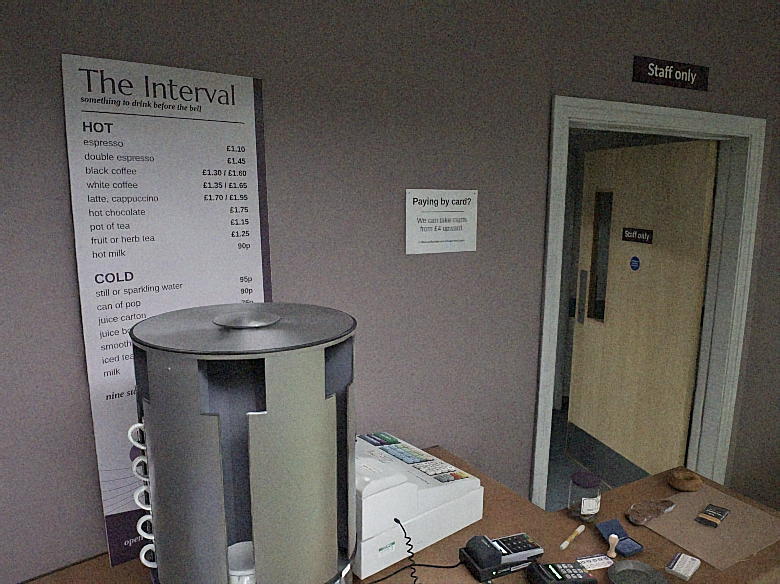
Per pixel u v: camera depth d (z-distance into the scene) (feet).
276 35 5.001
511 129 6.675
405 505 4.573
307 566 2.974
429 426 6.731
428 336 6.518
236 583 2.859
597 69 7.071
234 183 4.887
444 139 6.224
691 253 9.191
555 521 5.238
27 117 3.892
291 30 5.078
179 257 4.640
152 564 3.080
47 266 4.112
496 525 5.176
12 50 3.770
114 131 4.238
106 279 4.295
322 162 5.461
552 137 6.934
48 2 3.870
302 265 5.497
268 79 5.019
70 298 4.248
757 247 8.722
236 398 2.989
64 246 4.172
